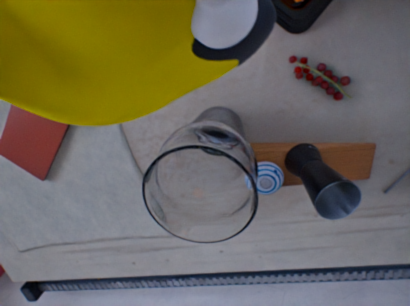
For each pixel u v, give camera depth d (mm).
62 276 520
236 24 53
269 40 296
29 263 520
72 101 59
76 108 60
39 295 584
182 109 344
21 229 480
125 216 431
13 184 441
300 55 297
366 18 274
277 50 299
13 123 383
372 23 275
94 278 555
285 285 516
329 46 290
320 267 416
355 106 310
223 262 441
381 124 314
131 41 52
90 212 440
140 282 526
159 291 572
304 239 398
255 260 429
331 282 499
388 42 280
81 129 378
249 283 493
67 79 57
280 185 307
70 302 602
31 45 54
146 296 568
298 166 301
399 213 357
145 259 466
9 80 53
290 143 338
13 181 438
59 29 50
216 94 330
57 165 411
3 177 438
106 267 490
